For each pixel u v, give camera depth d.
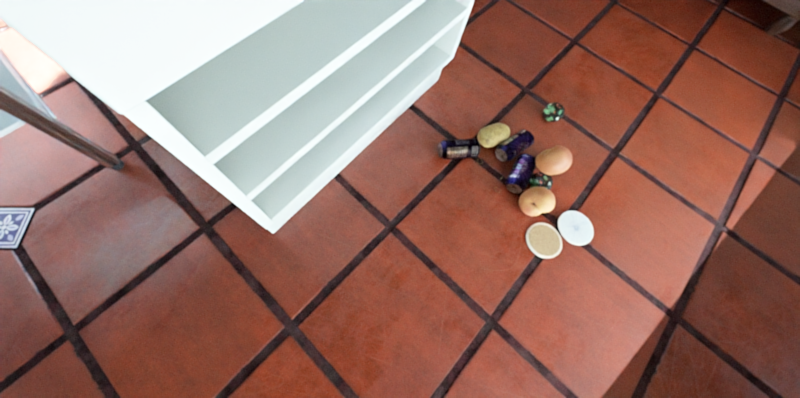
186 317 0.703
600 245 0.838
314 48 0.470
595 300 0.779
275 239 0.787
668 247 0.849
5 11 0.164
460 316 0.743
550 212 0.868
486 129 0.903
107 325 0.687
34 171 0.817
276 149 0.563
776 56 1.194
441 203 0.857
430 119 0.972
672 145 0.990
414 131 0.946
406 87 0.840
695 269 0.832
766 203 0.926
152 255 0.752
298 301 0.732
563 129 0.987
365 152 0.906
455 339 0.722
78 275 0.724
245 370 0.673
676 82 1.103
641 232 0.861
